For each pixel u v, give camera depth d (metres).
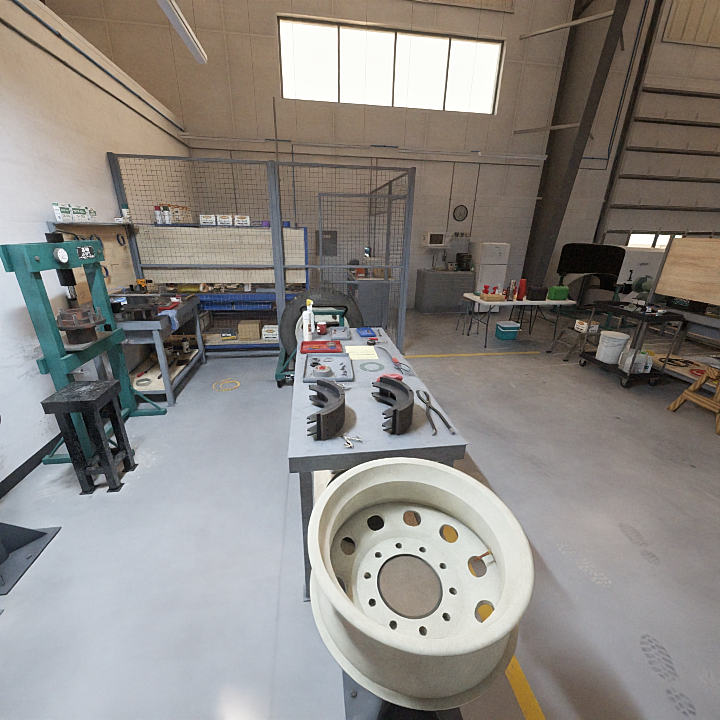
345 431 1.489
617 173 7.269
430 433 1.488
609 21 5.577
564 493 2.361
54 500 2.208
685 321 3.945
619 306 4.065
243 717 1.252
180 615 1.574
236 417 3.210
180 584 1.709
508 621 0.774
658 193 7.623
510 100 6.548
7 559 1.802
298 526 2.055
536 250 7.554
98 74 3.435
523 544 0.968
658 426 3.213
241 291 4.426
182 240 4.010
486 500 1.147
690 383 4.163
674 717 1.276
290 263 4.284
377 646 0.834
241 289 4.630
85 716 1.245
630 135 7.065
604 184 7.417
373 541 1.248
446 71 6.301
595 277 8.169
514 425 3.178
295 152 6.346
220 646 1.461
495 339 5.695
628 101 6.864
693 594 1.715
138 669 1.380
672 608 1.649
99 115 3.428
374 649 0.835
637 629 1.558
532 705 1.300
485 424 3.184
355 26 5.865
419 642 0.733
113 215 3.616
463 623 0.990
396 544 1.259
